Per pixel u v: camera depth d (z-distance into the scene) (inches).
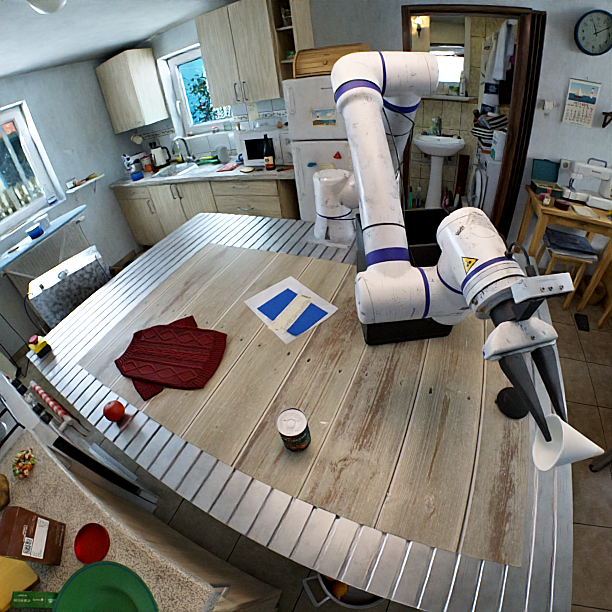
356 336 35.20
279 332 37.05
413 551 17.36
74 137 84.25
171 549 24.87
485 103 75.15
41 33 41.13
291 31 61.43
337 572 17.03
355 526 19.64
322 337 35.75
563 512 16.34
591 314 65.51
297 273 46.44
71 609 10.98
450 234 17.49
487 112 78.92
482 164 80.27
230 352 35.55
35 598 10.46
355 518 20.10
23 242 69.67
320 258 49.04
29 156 74.93
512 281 13.99
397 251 20.84
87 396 31.89
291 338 36.19
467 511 18.76
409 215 31.26
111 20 50.62
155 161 104.66
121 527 16.56
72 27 45.39
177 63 87.08
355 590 32.83
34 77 63.58
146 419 29.15
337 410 28.11
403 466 22.85
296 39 58.44
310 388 30.46
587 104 47.42
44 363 37.03
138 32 67.57
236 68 67.73
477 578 14.97
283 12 54.35
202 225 65.88
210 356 34.95
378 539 18.56
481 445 22.78
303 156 66.67
